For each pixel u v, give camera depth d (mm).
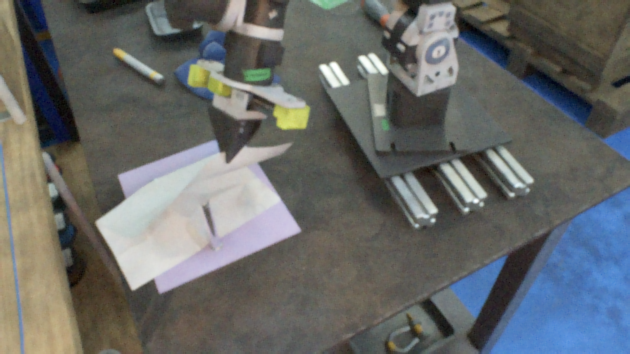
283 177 682
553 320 1363
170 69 872
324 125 755
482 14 2245
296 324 531
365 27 949
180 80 843
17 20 1287
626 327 1340
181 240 605
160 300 556
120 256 598
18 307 486
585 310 1379
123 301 1202
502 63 2219
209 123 766
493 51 2288
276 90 500
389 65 671
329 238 608
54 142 1944
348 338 521
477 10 2271
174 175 617
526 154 698
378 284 562
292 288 562
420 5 555
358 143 674
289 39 928
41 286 504
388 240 604
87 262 1284
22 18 1290
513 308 972
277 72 855
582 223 1589
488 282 1453
